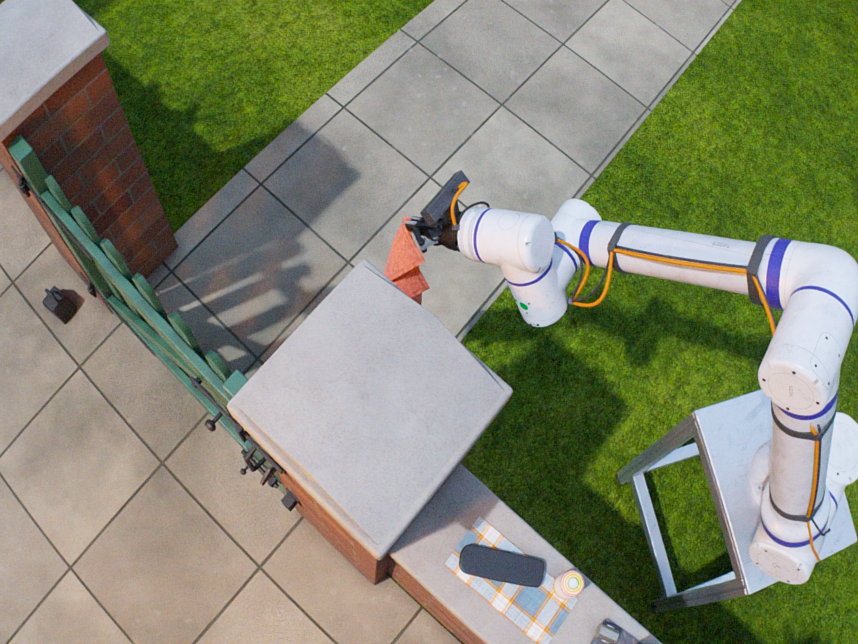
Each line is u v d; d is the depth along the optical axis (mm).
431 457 1290
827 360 976
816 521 1317
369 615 2156
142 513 2207
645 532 2197
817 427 1079
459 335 2505
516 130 2833
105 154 1923
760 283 1137
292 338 1357
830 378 977
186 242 2555
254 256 2554
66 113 1694
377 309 1365
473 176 2739
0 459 2218
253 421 1284
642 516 2203
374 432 1269
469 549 1599
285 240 2585
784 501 1283
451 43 2973
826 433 1109
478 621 1563
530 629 1562
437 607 1919
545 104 2892
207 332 2441
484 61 2950
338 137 2759
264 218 2611
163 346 1840
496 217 1369
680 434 1864
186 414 2334
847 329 1008
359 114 2805
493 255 1374
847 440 1461
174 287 2490
